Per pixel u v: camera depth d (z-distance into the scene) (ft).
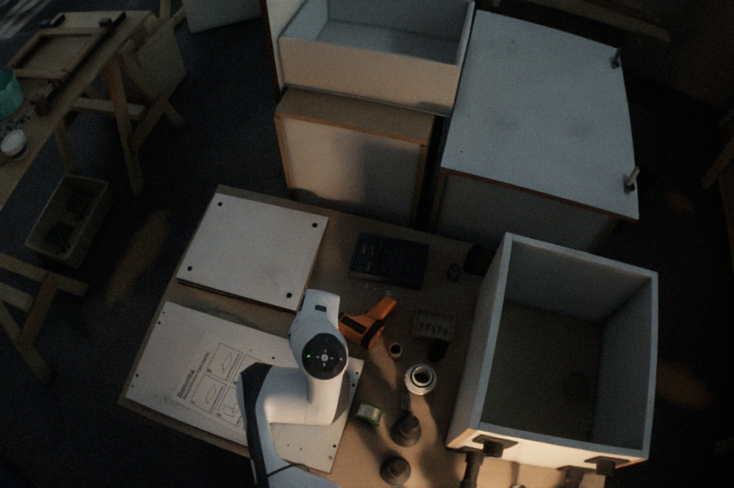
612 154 3.733
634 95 8.498
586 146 3.766
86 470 5.065
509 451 3.241
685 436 5.247
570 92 4.104
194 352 4.033
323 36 4.499
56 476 4.974
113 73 5.674
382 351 4.124
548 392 3.915
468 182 4.137
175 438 5.371
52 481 4.932
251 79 8.472
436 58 4.328
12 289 5.092
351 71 3.851
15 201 7.179
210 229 4.588
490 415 3.832
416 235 4.695
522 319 4.260
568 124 3.888
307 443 3.670
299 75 4.035
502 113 3.925
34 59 5.411
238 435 3.687
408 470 3.562
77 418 5.405
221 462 5.252
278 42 3.770
